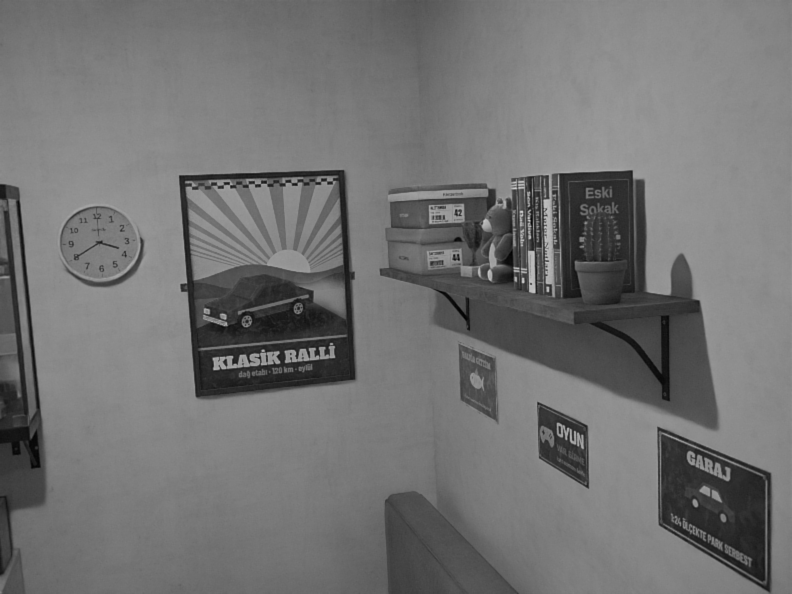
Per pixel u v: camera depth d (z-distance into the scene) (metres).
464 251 2.181
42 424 2.506
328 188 2.692
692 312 1.408
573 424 1.883
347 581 2.846
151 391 2.592
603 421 1.757
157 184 2.541
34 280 2.462
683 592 1.525
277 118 2.630
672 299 1.431
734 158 1.302
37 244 2.455
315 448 2.768
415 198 2.156
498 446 2.330
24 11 2.388
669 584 1.567
